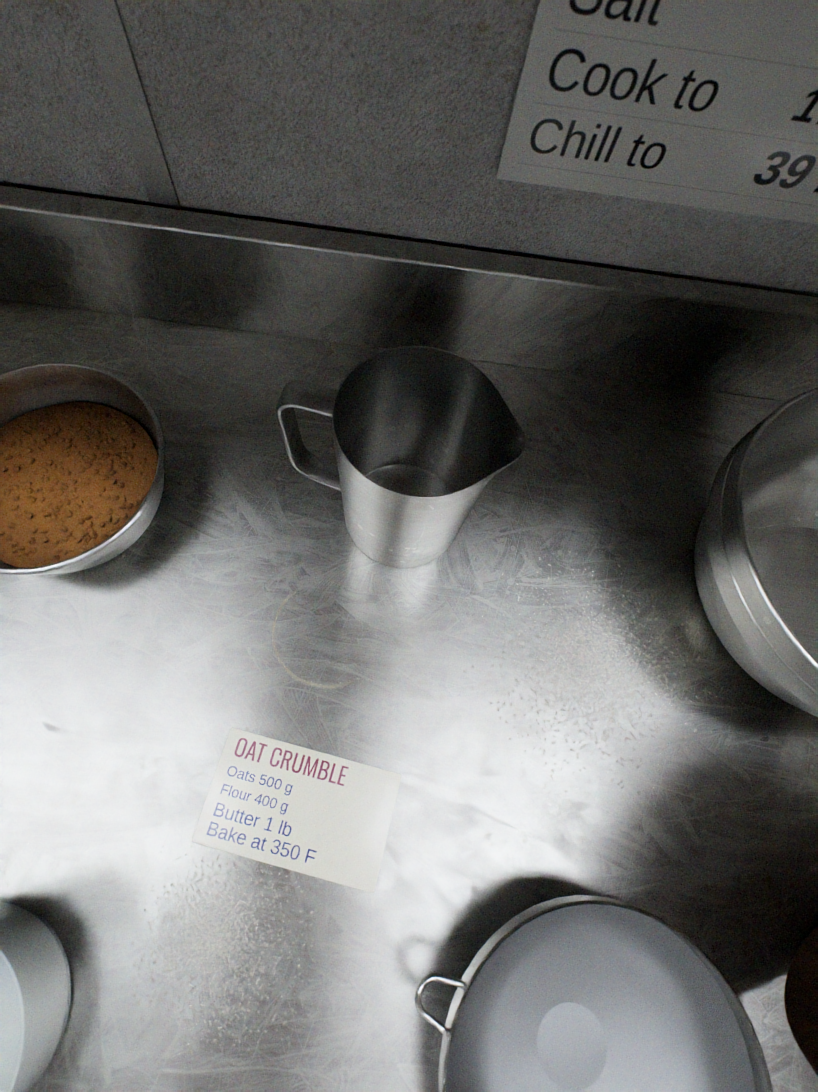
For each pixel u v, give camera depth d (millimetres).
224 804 375
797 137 338
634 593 450
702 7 287
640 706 420
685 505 482
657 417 512
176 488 452
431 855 375
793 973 349
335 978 348
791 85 314
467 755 398
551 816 389
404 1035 340
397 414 408
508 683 418
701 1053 334
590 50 308
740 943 371
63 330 496
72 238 432
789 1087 346
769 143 343
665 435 505
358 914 360
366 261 426
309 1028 338
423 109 354
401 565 435
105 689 396
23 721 385
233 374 494
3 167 418
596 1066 342
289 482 462
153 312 499
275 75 344
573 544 461
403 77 338
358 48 327
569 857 381
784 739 419
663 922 322
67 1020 331
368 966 351
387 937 357
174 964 344
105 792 373
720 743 414
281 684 406
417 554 410
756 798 403
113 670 400
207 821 371
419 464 470
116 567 426
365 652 418
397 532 367
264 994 342
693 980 337
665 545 467
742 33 295
